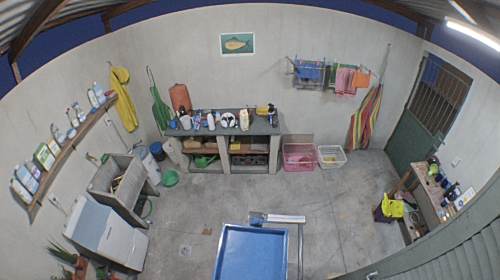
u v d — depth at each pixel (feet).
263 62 6.712
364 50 6.090
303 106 8.096
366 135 8.624
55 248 2.139
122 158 5.823
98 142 5.225
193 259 5.477
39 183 2.051
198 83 7.258
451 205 3.610
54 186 2.829
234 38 6.025
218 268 2.717
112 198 4.356
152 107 7.901
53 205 2.627
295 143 9.170
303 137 9.268
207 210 7.176
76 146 4.021
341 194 7.672
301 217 3.113
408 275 1.525
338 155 9.625
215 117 7.587
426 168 5.104
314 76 6.126
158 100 7.556
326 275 4.958
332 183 8.188
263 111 7.822
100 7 3.548
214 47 6.233
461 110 3.743
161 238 5.973
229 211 7.182
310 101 7.909
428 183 4.500
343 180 8.286
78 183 3.974
